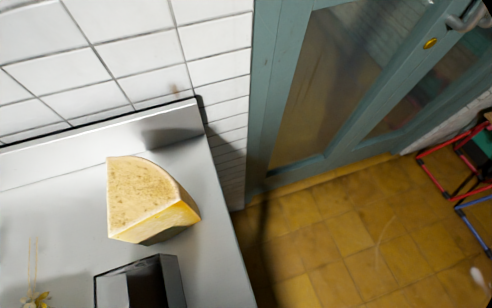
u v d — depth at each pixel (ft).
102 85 0.950
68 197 1.180
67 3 0.671
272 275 3.453
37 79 0.840
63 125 1.070
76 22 0.721
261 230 3.772
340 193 4.043
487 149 3.941
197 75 1.067
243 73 1.151
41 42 0.738
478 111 3.302
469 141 4.258
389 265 3.484
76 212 1.141
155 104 1.143
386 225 3.766
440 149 4.420
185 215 0.931
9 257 1.046
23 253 1.054
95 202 1.164
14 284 0.992
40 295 0.966
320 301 3.282
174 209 0.815
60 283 0.993
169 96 1.127
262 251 3.618
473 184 4.070
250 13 0.881
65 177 1.234
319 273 3.453
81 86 0.923
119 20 0.755
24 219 1.130
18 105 0.907
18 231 1.102
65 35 0.743
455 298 3.258
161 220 0.833
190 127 1.239
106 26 0.759
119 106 1.079
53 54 0.782
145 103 1.116
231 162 2.075
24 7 0.643
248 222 3.838
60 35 0.738
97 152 1.169
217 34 0.915
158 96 1.103
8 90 0.840
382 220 3.805
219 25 0.884
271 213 3.902
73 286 0.986
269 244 3.666
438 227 3.734
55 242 1.075
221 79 1.139
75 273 1.010
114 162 0.860
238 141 1.767
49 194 1.190
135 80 0.981
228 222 1.104
